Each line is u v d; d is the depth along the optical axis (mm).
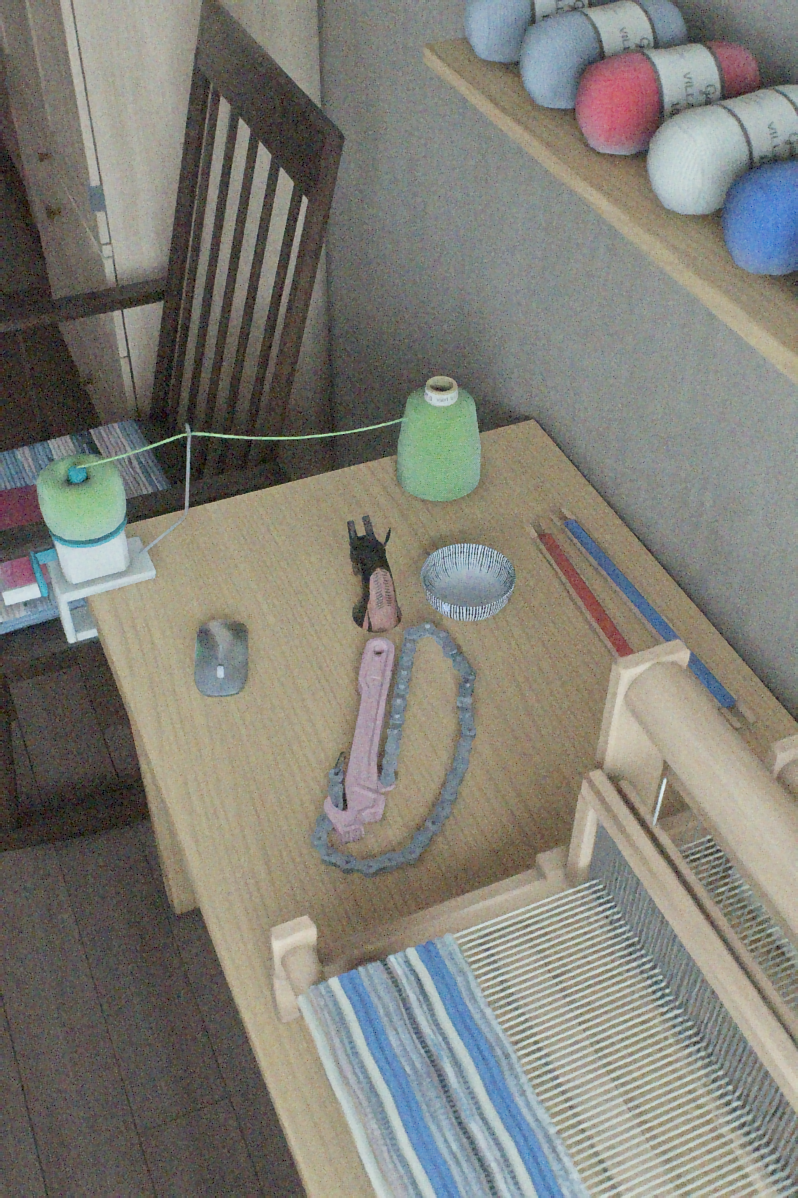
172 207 2130
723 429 1292
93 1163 1707
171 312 2063
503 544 1503
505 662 1365
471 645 1382
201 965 1921
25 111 2555
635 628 1404
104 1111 1758
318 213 1529
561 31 1066
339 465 2605
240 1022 1855
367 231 2083
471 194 1685
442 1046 925
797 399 1169
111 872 2039
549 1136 879
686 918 893
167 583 1449
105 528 1369
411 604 1428
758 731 1298
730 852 957
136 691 1329
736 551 1332
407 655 1346
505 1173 859
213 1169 1702
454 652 1359
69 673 2351
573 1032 1037
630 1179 953
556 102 1099
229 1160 1711
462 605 1420
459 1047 922
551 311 1566
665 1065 1039
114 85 1962
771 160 950
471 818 1216
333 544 1500
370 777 1230
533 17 1148
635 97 1001
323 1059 925
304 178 1539
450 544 1502
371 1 1814
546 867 1077
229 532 1514
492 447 1641
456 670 1355
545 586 1452
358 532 1516
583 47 1067
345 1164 978
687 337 1307
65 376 3052
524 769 1259
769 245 872
